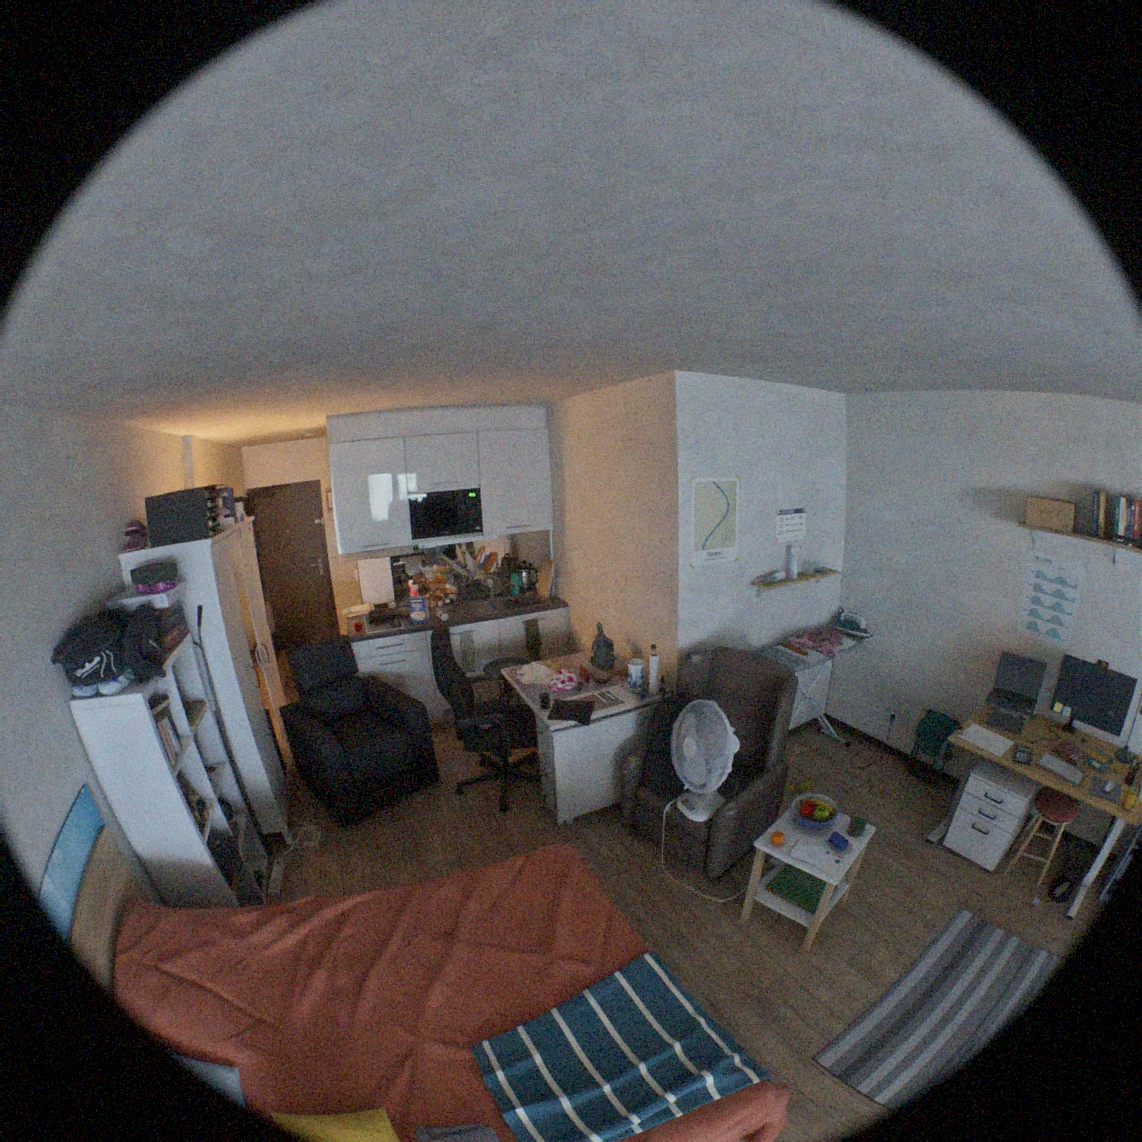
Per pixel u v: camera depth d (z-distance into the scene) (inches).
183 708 69.51
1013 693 83.15
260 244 26.41
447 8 9.02
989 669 96.00
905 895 74.90
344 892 87.49
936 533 107.95
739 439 112.55
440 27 10.22
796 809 79.72
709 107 16.65
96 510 65.61
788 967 66.05
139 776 54.38
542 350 78.43
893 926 68.23
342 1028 38.50
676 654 116.77
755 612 125.14
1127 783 45.88
